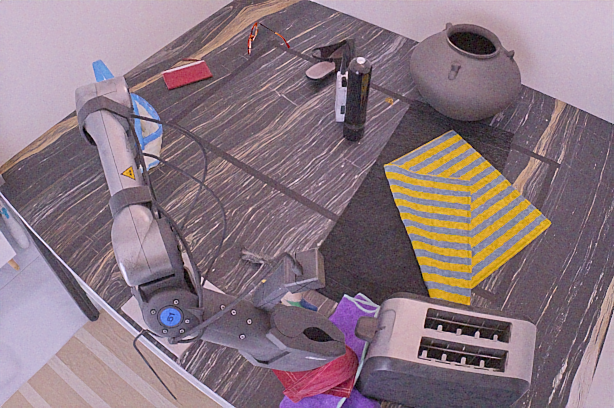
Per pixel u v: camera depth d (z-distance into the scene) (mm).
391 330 712
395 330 707
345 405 748
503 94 1181
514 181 1152
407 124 1297
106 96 651
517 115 1328
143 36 1455
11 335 1520
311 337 633
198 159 1203
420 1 1501
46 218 1045
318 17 1679
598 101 1297
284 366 613
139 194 561
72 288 1474
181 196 1117
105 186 1128
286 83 1422
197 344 848
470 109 1182
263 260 978
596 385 713
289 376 796
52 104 1247
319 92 1395
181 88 1400
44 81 1199
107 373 1464
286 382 787
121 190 557
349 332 845
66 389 1390
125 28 1382
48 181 1128
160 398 1415
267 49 1541
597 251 980
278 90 1399
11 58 1088
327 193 1133
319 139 1261
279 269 577
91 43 1294
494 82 1178
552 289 920
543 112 1336
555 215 1068
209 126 1289
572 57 1287
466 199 1098
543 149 1229
